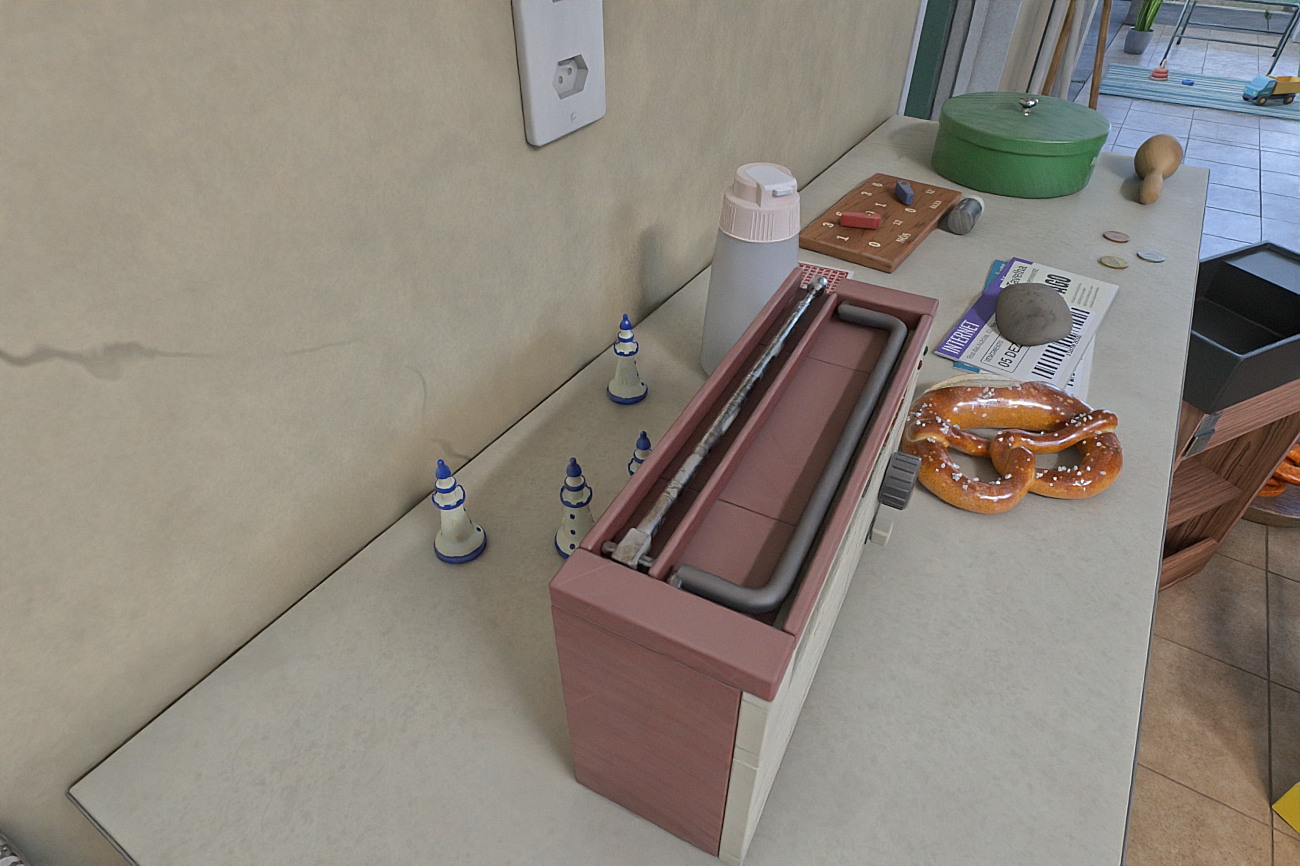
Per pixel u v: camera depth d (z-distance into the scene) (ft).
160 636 1.156
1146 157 2.864
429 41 1.205
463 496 1.362
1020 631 1.305
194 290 1.017
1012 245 2.487
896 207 2.611
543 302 1.716
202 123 0.953
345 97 1.112
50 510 0.955
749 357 1.189
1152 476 1.616
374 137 1.179
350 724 1.162
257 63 0.986
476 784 1.092
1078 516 1.522
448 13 1.218
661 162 1.951
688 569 0.809
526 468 1.622
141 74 0.877
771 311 1.232
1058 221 2.637
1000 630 1.306
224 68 0.953
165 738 1.142
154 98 0.897
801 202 2.754
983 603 1.351
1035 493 1.573
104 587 1.052
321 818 1.053
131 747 1.130
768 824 1.051
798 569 0.819
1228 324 3.926
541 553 1.436
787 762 1.121
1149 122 12.438
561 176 1.615
